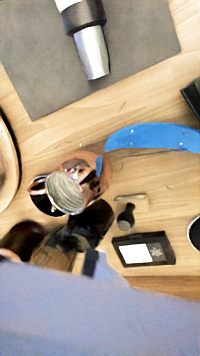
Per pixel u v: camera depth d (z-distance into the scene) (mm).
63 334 76
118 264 527
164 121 354
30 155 468
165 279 485
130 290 106
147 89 341
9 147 429
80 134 410
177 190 398
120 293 102
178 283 464
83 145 418
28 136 449
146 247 456
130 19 306
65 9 273
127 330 83
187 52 305
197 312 101
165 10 290
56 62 363
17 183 475
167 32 299
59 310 85
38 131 436
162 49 310
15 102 424
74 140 420
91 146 414
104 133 395
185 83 322
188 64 311
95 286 103
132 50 322
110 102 368
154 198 420
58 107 397
